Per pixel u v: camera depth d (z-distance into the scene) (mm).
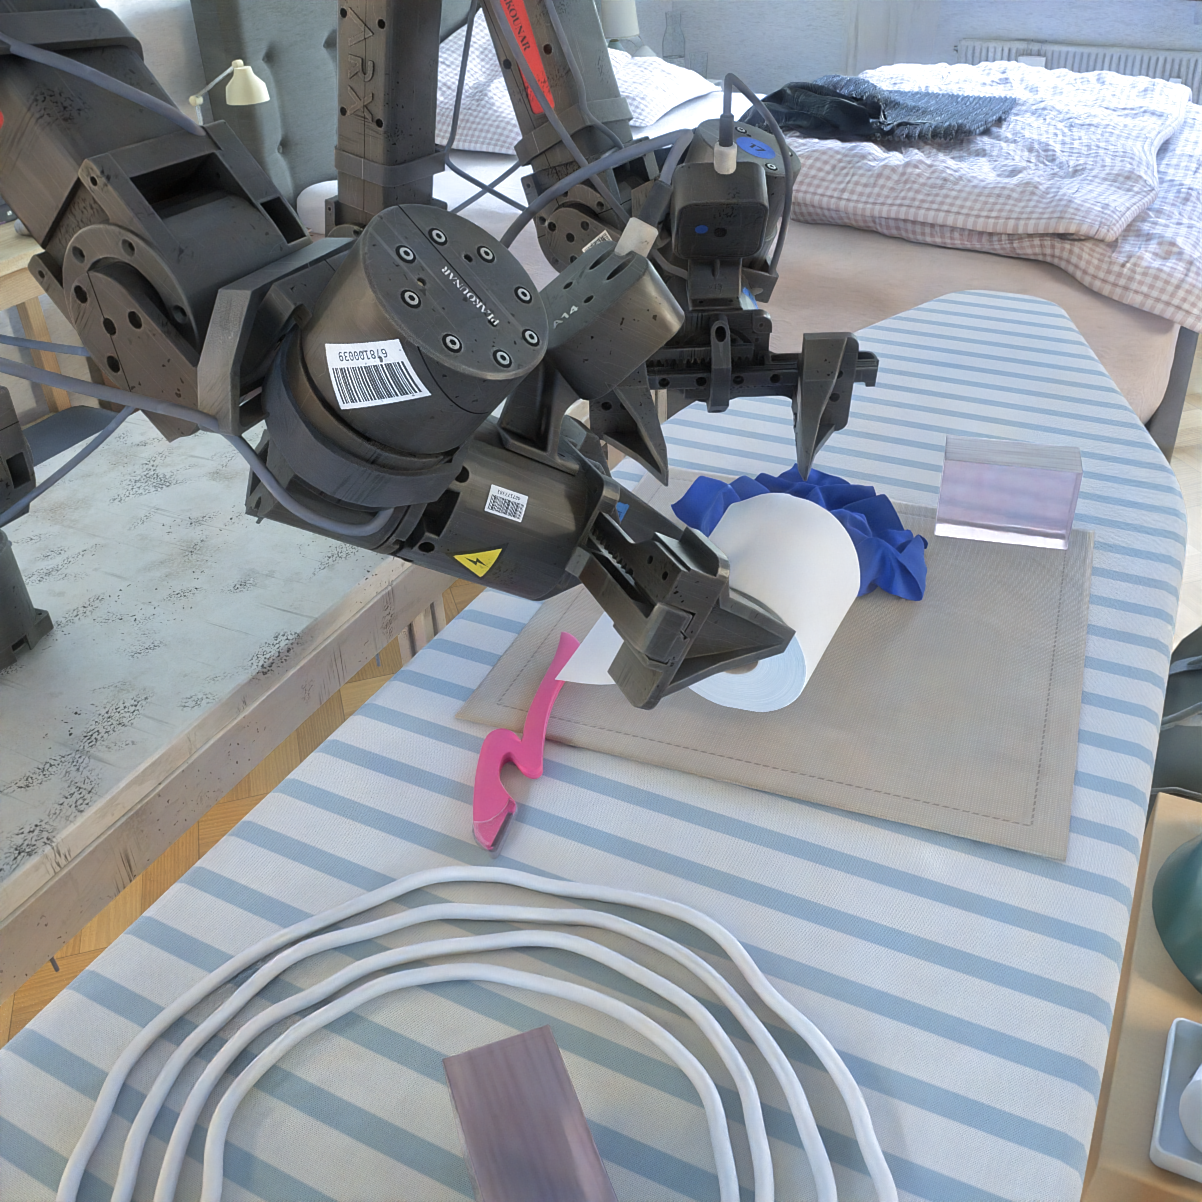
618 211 586
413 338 303
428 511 386
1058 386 845
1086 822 470
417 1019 402
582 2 634
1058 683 546
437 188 2686
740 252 589
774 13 4479
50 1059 391
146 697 548
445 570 400
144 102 346
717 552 378
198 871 465
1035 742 511
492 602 626
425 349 304
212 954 429
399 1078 382
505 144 2892
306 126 2745
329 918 436
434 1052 391
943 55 4267
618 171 678
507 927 436
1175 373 2276
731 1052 380
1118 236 2056
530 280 345
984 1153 351
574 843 472
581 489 406
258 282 337
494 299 331
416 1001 409
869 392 846
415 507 372
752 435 791
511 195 2599
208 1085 376
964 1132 358
